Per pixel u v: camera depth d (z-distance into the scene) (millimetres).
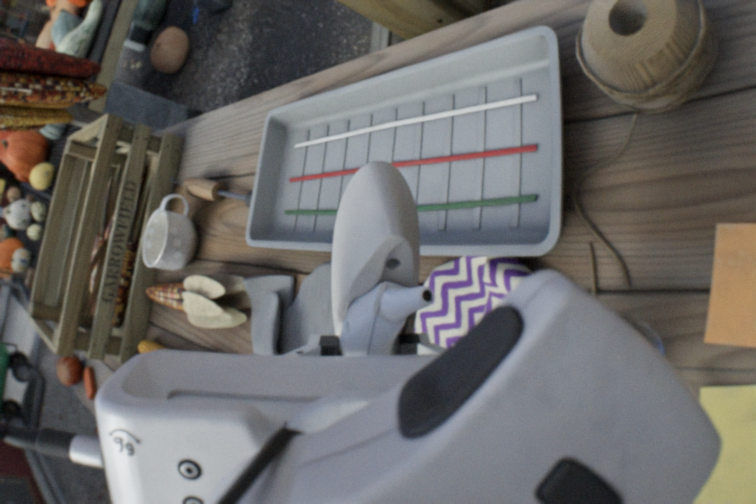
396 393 100
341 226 254
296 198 643
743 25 278
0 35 11803
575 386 76
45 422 4126
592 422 74
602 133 355
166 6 4531
